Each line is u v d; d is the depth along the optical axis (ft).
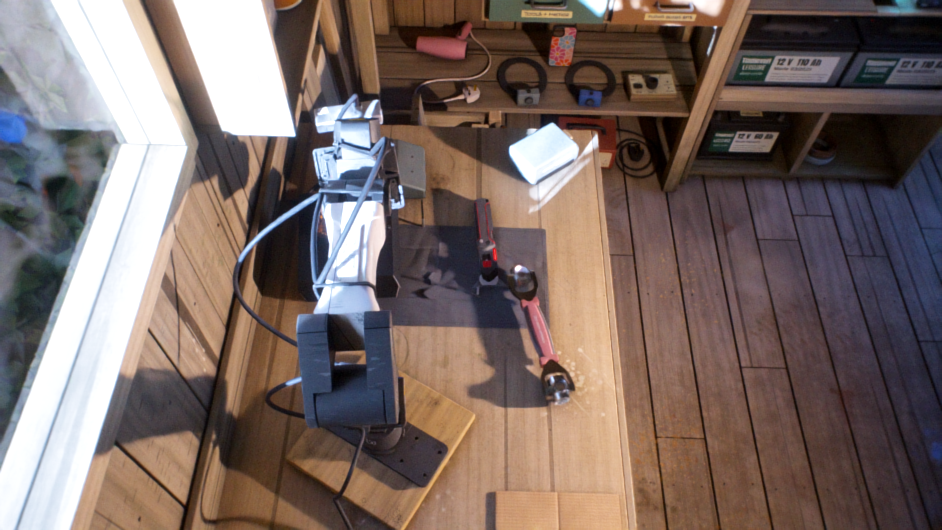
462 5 7.858
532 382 3.878
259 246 4.061
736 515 6.447
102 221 2.842
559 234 4.398
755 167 8.393
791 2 6.556
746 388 7.096
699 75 7.125
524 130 4.849
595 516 3.495
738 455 6.737
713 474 6.639
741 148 8.295
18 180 5.026
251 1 2.668
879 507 6.505
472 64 7.746
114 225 2.832
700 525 6.394
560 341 4.011
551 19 6.396
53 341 2.563
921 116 7.946
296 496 3.542
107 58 2.693
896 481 6.631
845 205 8.319
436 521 3.487
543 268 4.262
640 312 7.583
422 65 7.728
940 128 7.632
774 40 6.939
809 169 8.386
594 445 3.698
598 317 4.095
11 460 2.337
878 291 7.708
